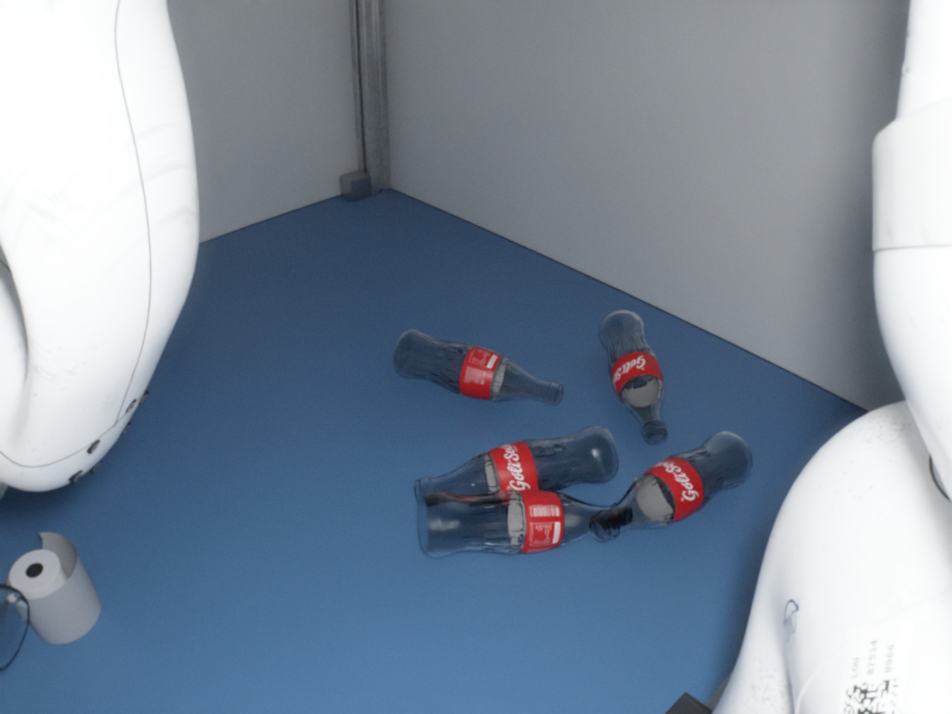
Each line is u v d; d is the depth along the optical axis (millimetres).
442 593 554
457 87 1015
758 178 734
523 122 951
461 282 959
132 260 175
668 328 870
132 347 195
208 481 650
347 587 557
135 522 604
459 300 920
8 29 128
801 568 186
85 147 152
